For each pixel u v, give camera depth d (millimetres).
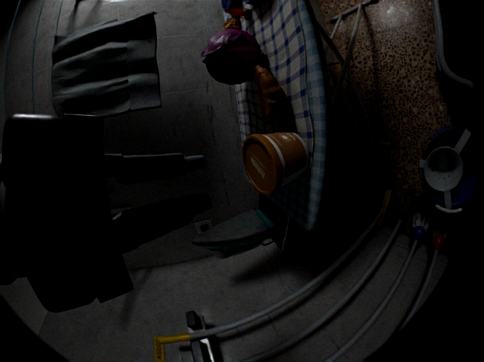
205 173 609
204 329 241
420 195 298
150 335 247
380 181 558
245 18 331
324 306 276
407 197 340
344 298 204
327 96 198
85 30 312
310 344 153
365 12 407
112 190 510
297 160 232
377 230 487
